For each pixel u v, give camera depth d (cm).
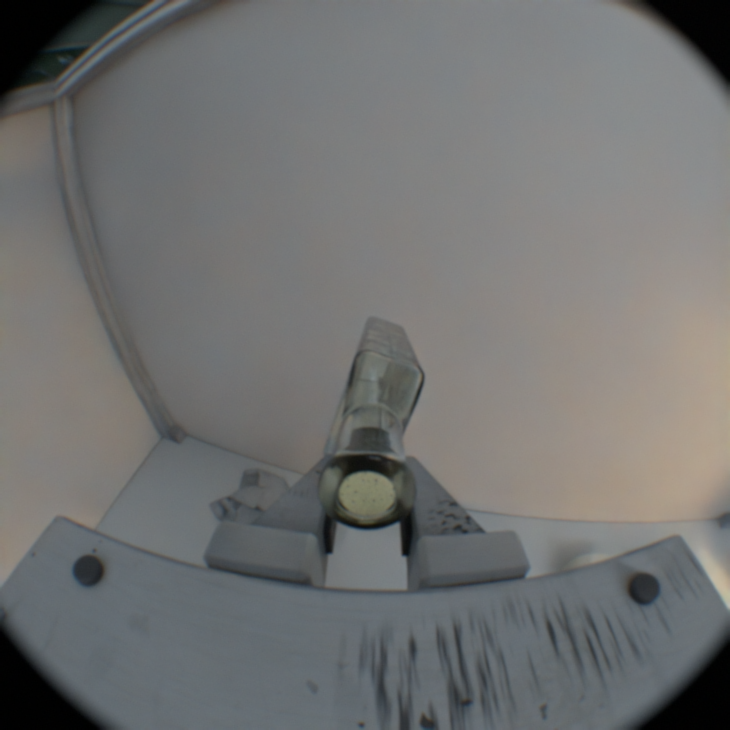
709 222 16.3
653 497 38.2
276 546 5.4
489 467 42.8
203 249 33.6
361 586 41.1
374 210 26.6
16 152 18.9
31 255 27.8
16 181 21.0
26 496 28.6
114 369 48.5
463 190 23.5
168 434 60.8
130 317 45.4
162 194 30.2
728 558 29.1
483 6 13.1
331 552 7.5
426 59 17.4
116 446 49.7
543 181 21.0
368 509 6.9
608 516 43.8
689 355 24.2
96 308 42.4
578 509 44.3
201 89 21.7
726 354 21.9
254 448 57.1
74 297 37.6
